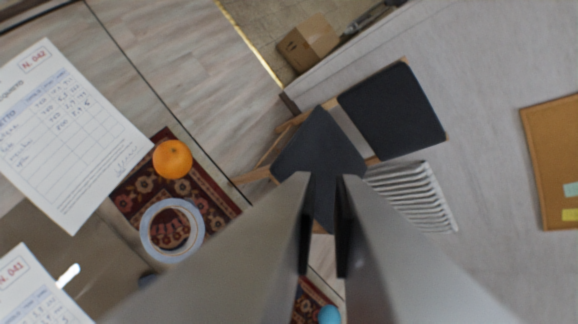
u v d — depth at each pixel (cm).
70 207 32.0
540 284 116.6
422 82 102.9
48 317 26.5
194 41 131.9
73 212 32.1
